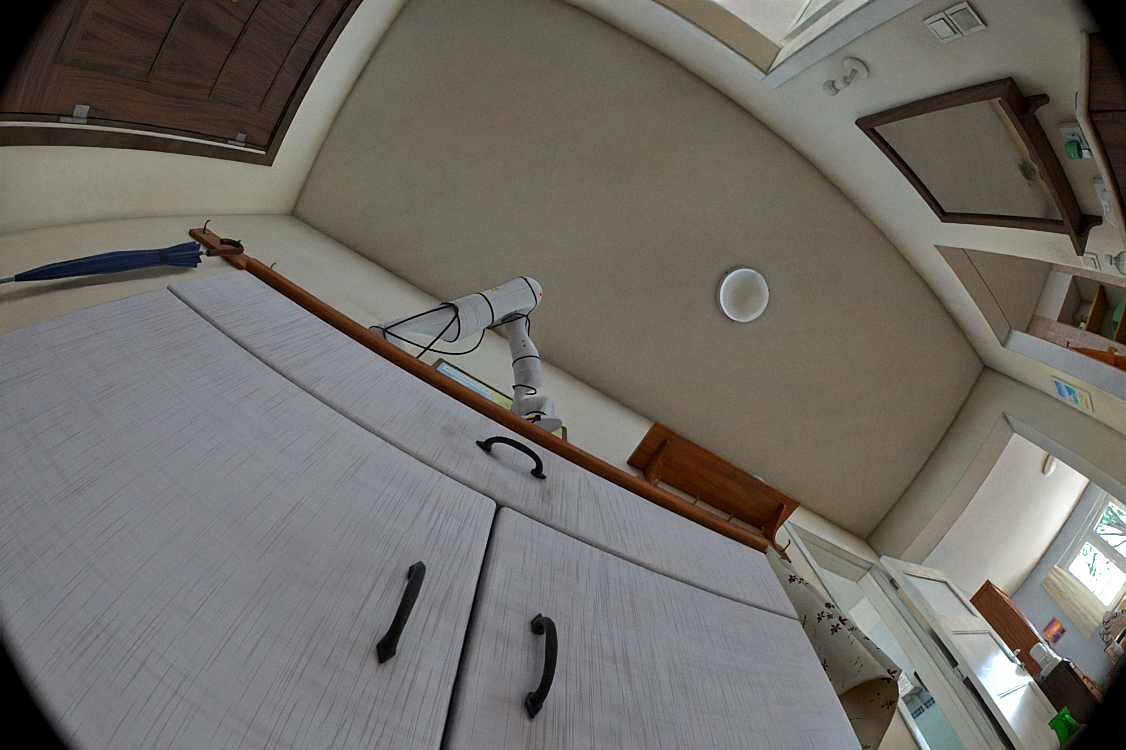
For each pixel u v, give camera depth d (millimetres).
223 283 392
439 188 1839
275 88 1194
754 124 1736
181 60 695
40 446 111
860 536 2483
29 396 119
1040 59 351
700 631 343
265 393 305
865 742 551
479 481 387
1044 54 329
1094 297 1328
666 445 1455
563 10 1575
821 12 959
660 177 1828
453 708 185
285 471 254
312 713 131
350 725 137
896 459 2294
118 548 121
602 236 1912
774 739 238
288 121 1384
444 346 1528
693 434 2209
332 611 190
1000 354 1760
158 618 114
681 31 1365
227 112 1036
